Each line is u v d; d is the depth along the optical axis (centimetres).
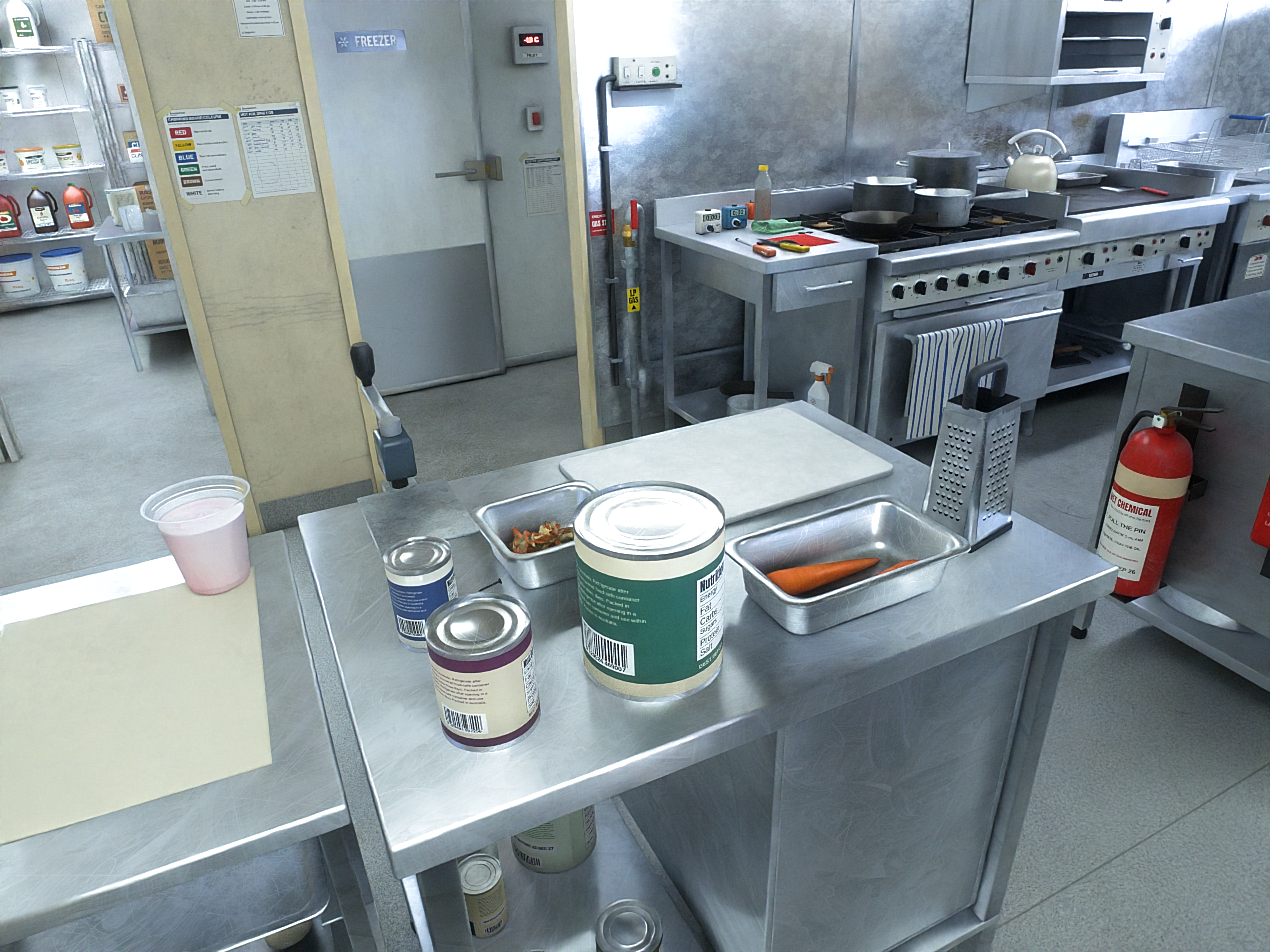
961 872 130.3
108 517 322.3
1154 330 192.3
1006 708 116.6
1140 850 171.9
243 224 265.0
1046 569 106.1
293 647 97.8
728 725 84.3
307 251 276.4
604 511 87.9
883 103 350.3
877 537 111.5
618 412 352.5
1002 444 107.6
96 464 367.8
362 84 368.7
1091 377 359.0
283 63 252.7
